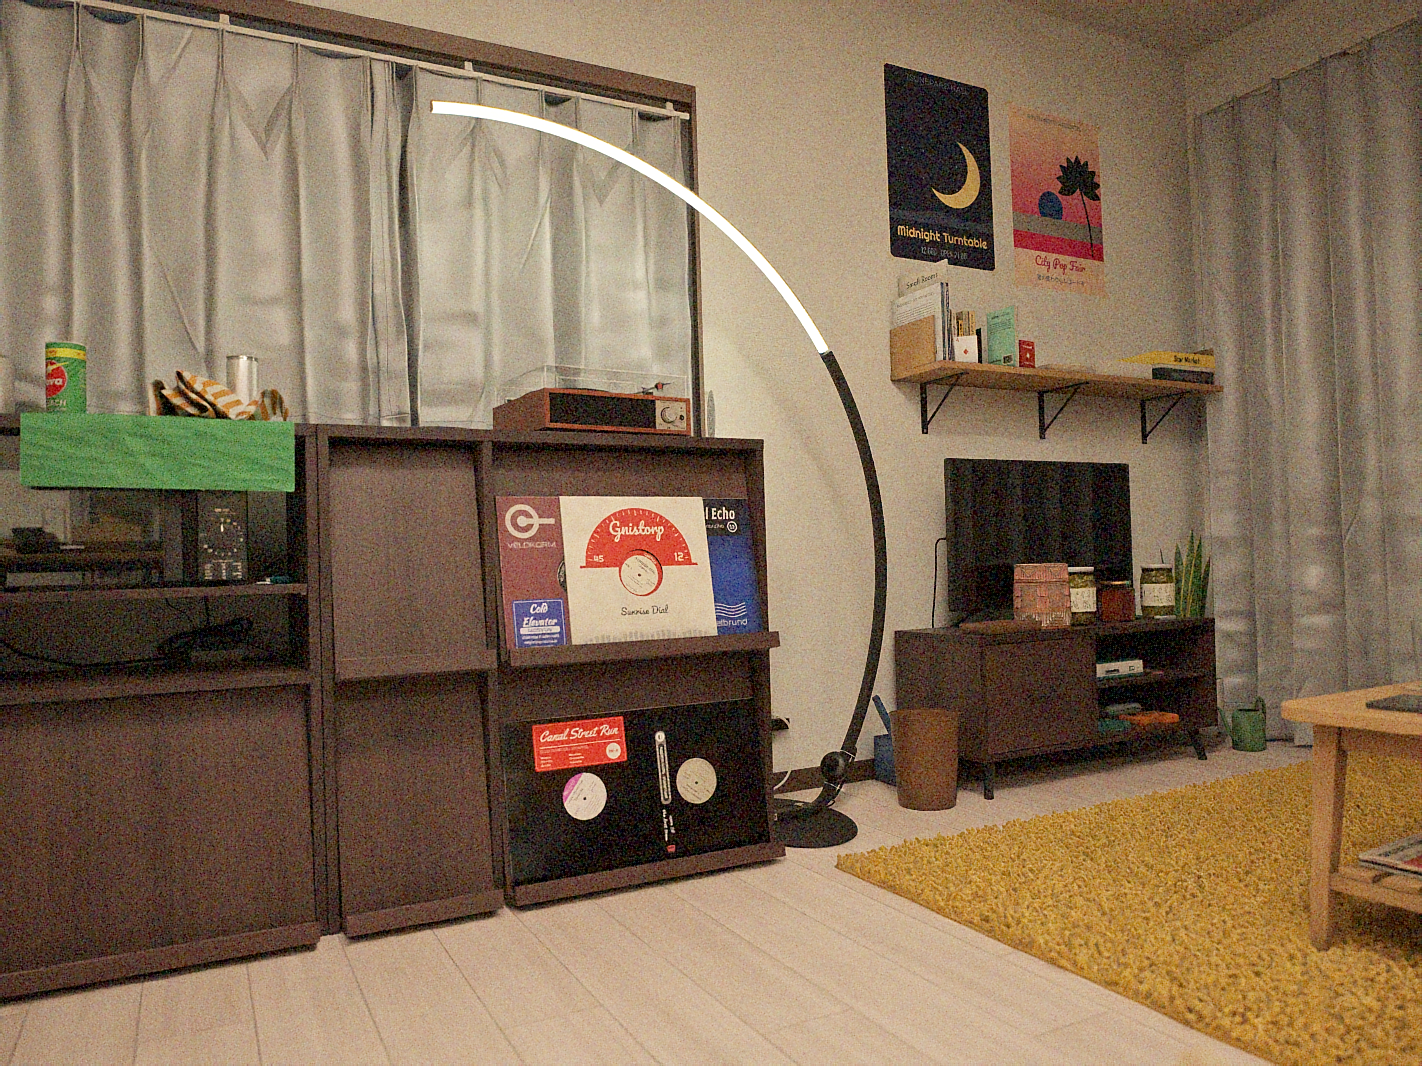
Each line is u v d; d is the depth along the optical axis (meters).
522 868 1.870
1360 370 2.955
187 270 2.111
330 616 1.745
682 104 2.644
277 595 2.146
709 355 2.651
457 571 1.864
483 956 1.617
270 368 2.161
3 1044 1.335
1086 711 2.707
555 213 2.515
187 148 2.117
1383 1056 1.154
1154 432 3.446
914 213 2.986
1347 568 2.935
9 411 1.829
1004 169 3.163
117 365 2.047
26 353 1.952
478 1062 1.265
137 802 1.622
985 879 1.862
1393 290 2.846
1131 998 1.384
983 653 2.543
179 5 2.098
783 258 2.768
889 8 2.971
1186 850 2.022
